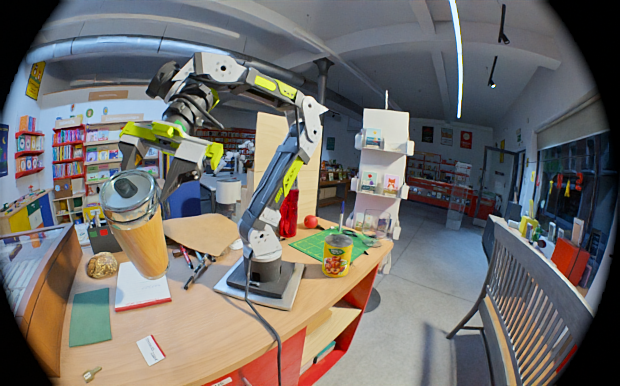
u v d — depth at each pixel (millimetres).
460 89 2476
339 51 2575
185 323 269
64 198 1381
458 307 1254
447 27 1326
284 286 408
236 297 376
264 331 297
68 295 157
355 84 4826
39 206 782
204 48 2042
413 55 2564
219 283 403
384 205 1247
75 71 1341
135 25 1281
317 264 557
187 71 218
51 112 900
